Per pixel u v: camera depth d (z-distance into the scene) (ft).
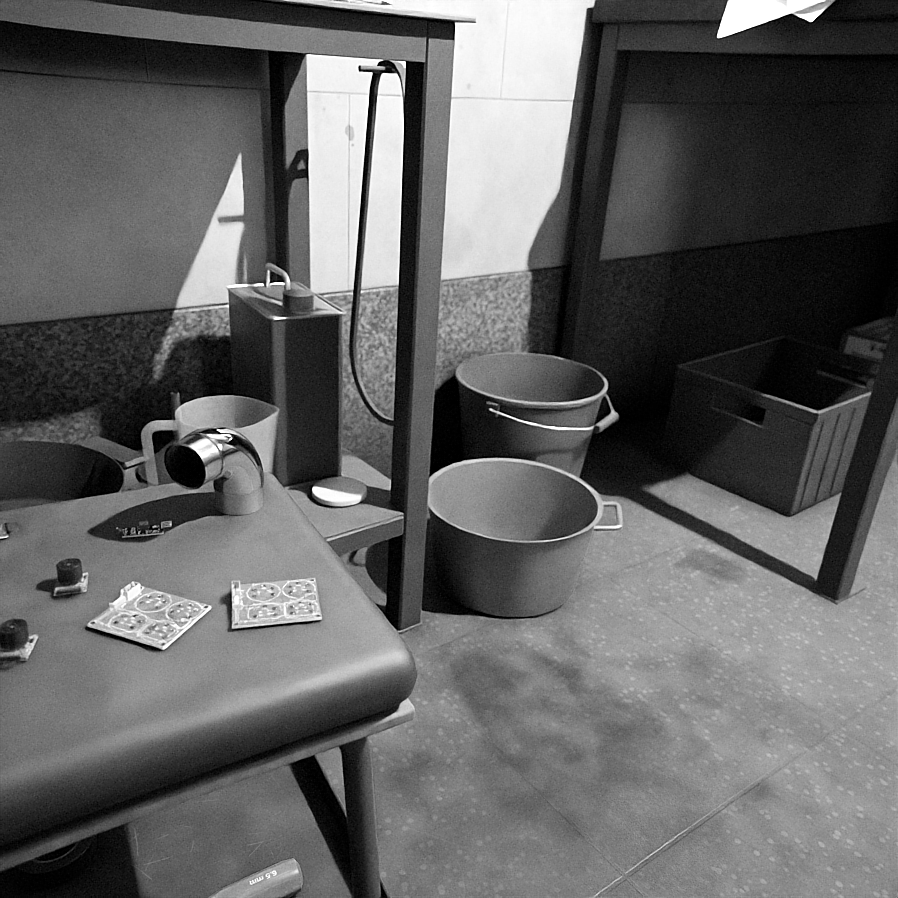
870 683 3.998
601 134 5.158
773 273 7.124
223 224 4.156
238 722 1.712
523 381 5.554
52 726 1.639
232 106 3.985
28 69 3.479
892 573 4.897
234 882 2.429
